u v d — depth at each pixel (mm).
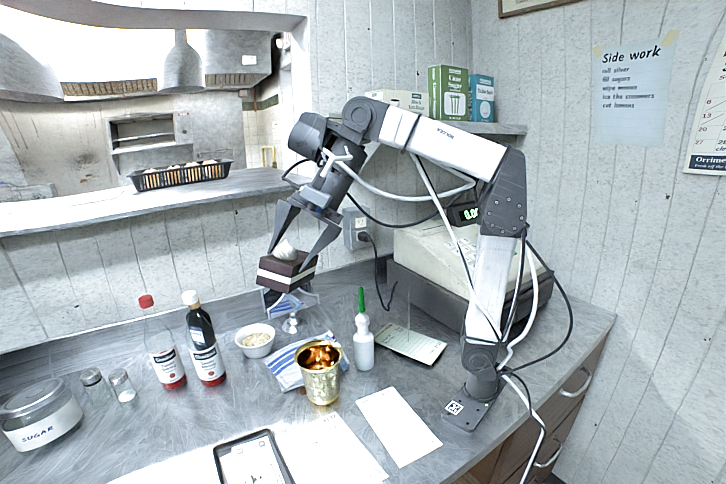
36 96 741
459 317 770
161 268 695
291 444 486
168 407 538
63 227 504
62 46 1766
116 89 2584
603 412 855
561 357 664
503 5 906
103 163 2816
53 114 2454
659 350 697
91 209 613
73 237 564
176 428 492
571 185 880
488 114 965
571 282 931
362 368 670
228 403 568
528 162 995
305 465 447
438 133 441
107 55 1912
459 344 749
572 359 651
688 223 608
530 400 525
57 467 411
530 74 911
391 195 511
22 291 531
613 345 820
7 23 1648
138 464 414
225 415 537
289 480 416
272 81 3169
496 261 477
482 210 462
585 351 671
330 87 827
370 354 665
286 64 2700
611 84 702
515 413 529
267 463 440
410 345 733
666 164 630
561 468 1010
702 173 561
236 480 405
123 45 1952
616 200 766
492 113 975
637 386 755
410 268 932
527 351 700
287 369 658
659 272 684
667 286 668
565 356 665
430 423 529
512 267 831
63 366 585
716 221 562
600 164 788
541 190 974
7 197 2329
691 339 630
